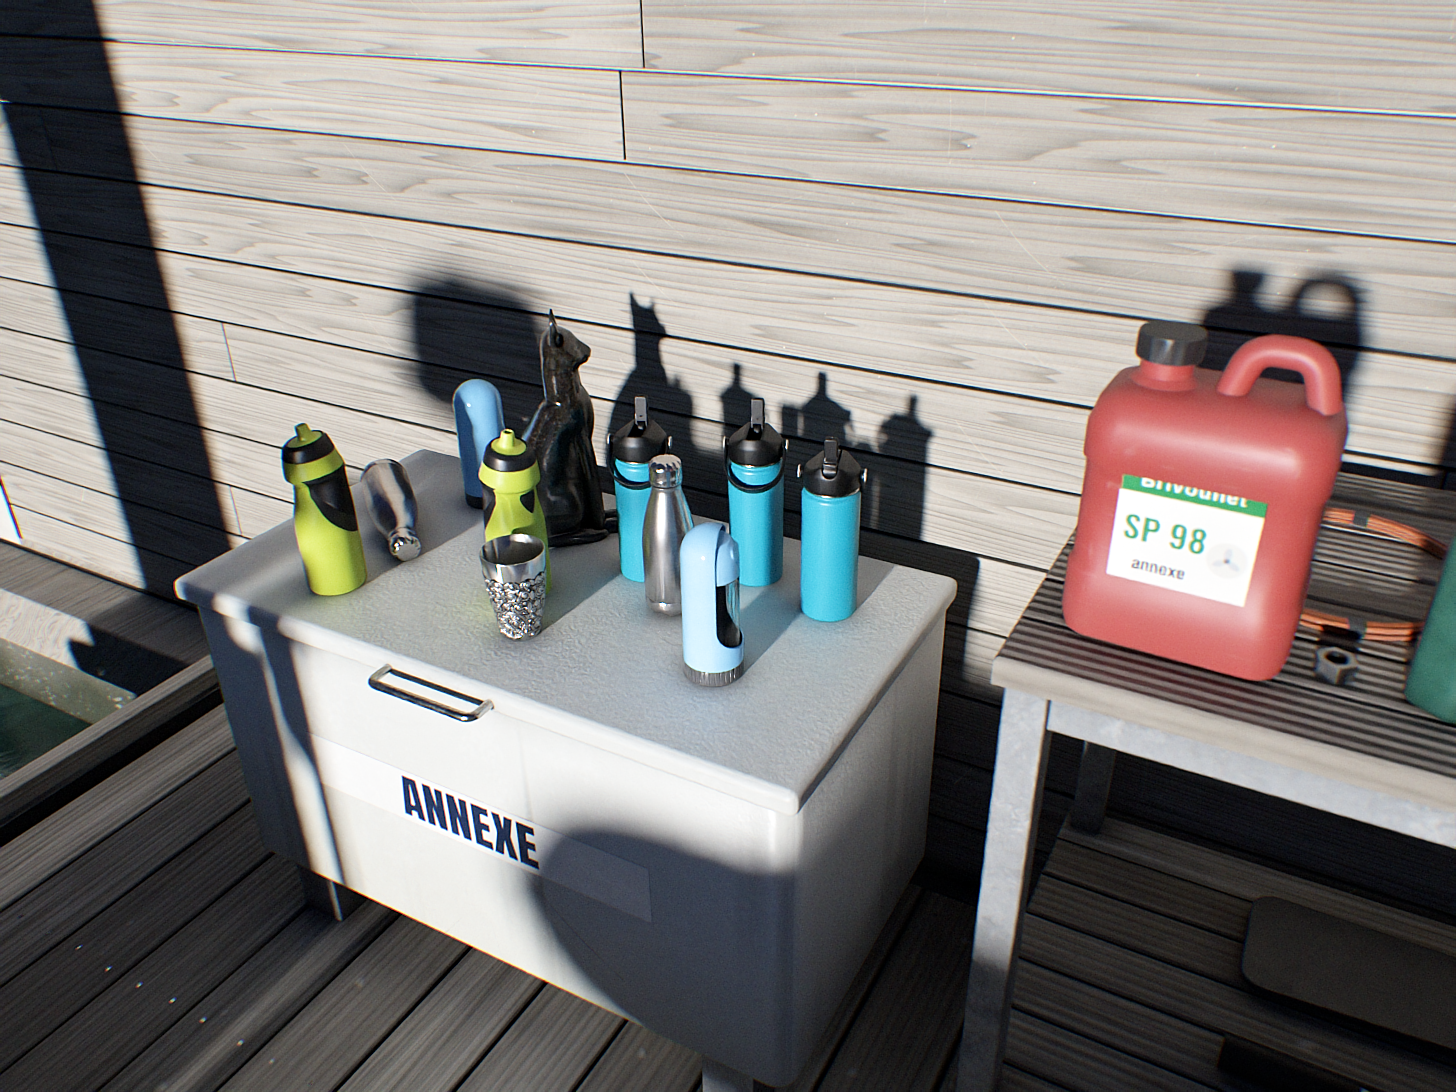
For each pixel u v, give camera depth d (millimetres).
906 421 1636
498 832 1516
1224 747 946
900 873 1710
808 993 1434
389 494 1694
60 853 2027
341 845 1732
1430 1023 1352
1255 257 1329
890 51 1428
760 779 1234
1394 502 1263
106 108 2165
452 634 1487
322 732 1621
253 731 1712
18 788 2093
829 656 1432
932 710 1660
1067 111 1359
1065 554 1173
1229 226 1328
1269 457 884
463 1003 1739
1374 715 937
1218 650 970
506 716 1403
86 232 2356
